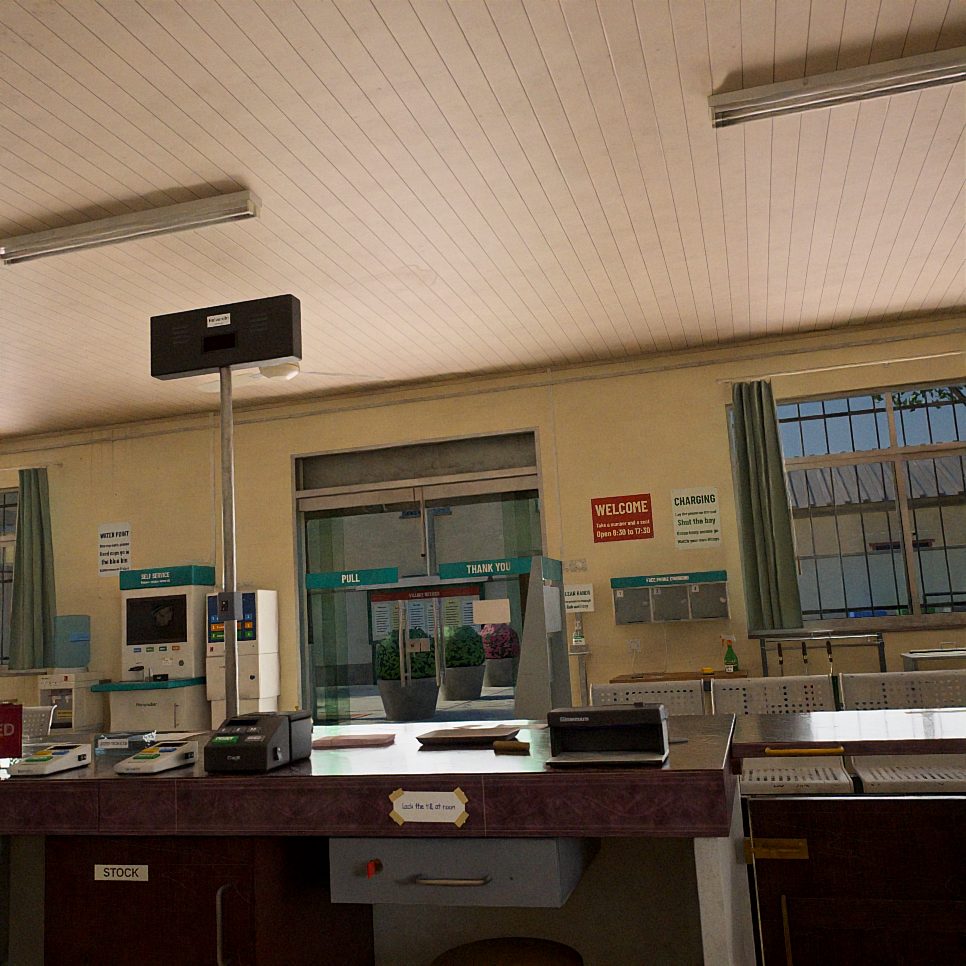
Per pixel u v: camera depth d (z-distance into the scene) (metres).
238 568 7.068
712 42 2.955
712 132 3.510
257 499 7.096
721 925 1.521
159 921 1.797
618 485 6.350
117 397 6.743
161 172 3.566
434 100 3.188
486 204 3.999
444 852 1.661
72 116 3.157
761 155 3.710
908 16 2.882
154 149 3.398
